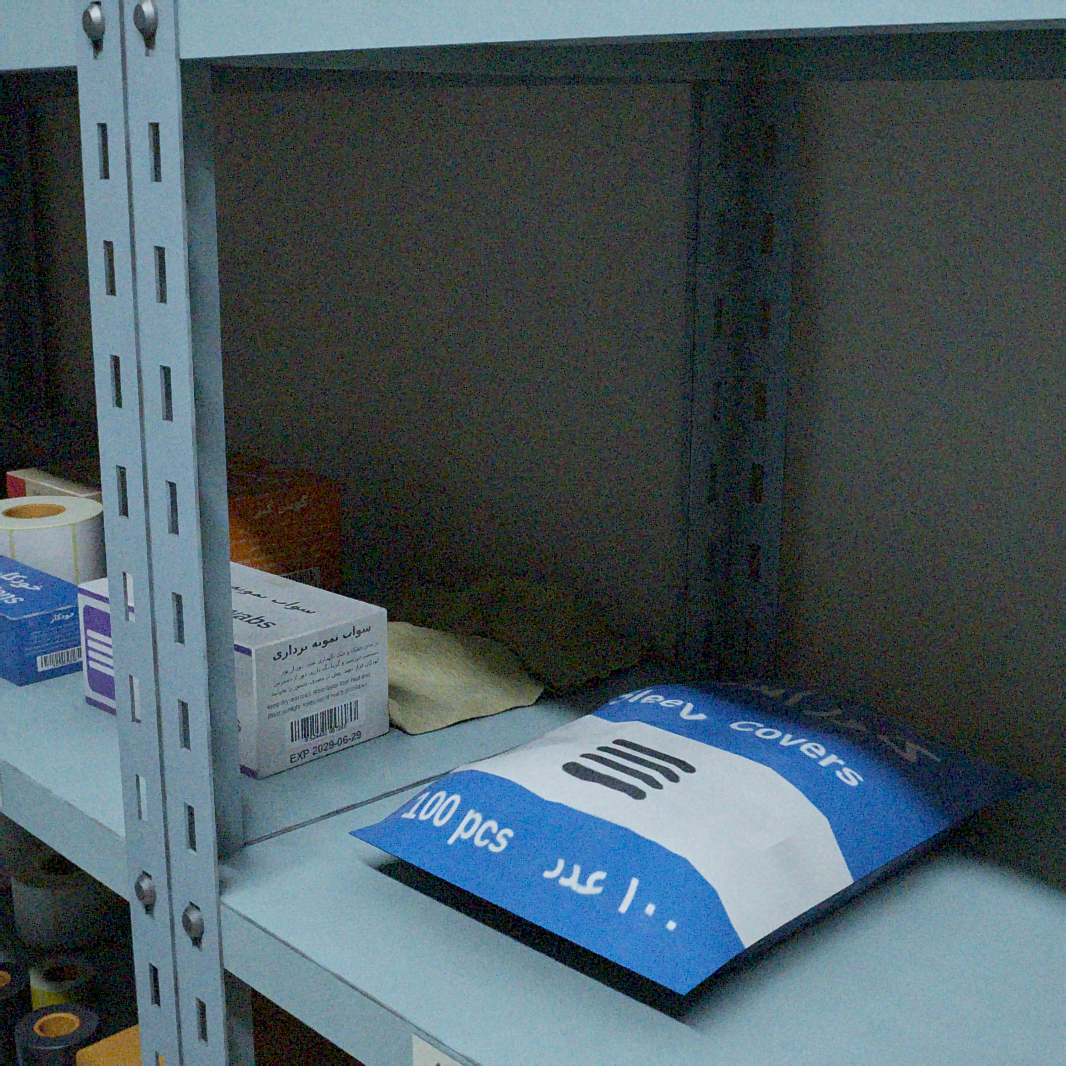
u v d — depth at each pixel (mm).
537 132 1078
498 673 986
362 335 1258
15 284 1629
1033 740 875
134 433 694
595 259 1058
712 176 910
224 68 1293
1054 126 805
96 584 934
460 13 500
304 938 680
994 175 835
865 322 911
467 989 640
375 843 717
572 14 465
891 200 884
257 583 938
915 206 873
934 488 895
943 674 912
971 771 766
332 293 1278
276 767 850
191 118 673
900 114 870
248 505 1069
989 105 830
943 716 917
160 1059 1022
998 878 736
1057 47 770
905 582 921
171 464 675
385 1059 635
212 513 718
